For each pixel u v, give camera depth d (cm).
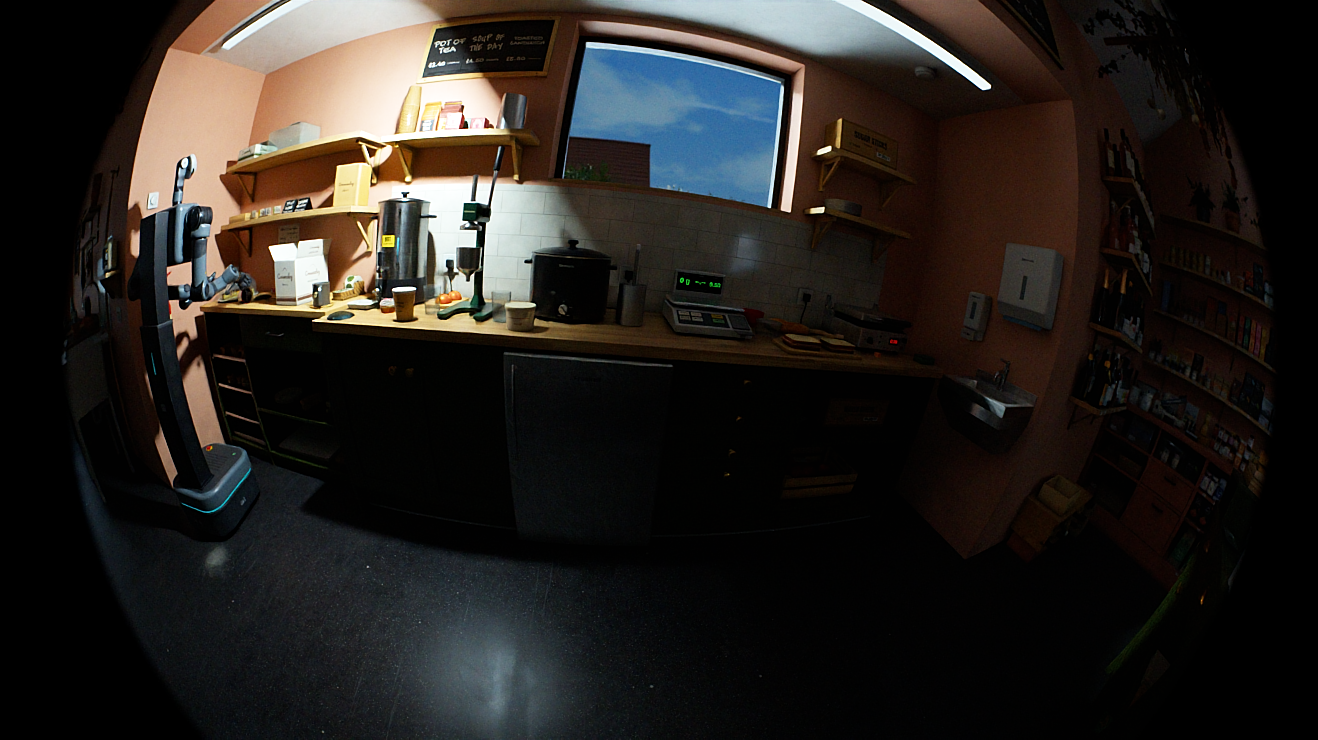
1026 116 99.7
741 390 130.5
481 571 115.9
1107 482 137.5
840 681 83.7
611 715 72.1
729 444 137.5
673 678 87.6
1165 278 97.3
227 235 103.8
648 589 124.1
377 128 123.6
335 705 40.3
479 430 120.9
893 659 88.6
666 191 158.7
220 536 62.4
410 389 111.6
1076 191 83.2
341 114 115.0
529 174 146.9
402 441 116.5
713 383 128.8
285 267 102.4
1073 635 62.1
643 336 126.5
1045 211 103.3
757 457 141.2
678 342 124.6
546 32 124.3
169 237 39.5
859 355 135.8
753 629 108.5
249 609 47.4
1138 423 110.8
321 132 114.7
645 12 124.5
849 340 155.6
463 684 69.5
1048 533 111.1
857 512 171.7
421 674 66.9
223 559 55.0
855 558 144.5
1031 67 70.1
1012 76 84.3
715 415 132.7
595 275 130.6
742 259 172.4
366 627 73.2
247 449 118.1
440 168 138.0
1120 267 89.1
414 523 128.2
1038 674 54.9
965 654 81.1
